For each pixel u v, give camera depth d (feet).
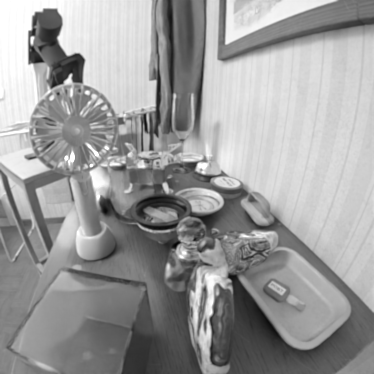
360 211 0.638
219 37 1.534
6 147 4.060
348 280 0.675
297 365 0.416
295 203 1.029
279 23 0.830
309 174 0.914
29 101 3.830
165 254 0.887
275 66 1.038
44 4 2.947
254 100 1.315
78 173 0.693
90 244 0.793
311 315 0.559
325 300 0.601
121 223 1.092
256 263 0.656
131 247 0.917
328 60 0.681
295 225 1.034
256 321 0.578
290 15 0.771
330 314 0.546
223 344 0.328
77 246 0.811
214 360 0.331
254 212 1.091
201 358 0.366
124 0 3.444
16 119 3.889
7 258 3.700
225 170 1.910
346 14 0.467
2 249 3.928
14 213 2.510
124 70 4.184
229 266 0.640
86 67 3.921
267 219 1.026
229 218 1.175
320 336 0.434
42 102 0.528
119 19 3.629
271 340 0.508
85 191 0.741
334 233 0.771
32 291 3.076
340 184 0.734
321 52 0.704
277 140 1.137
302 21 0.684
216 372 0.335
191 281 0.513
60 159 0.617
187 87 2.153
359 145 0.623
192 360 0.464
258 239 0.670
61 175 1.846
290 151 1.037
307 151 0.912
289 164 1.056
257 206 1.154
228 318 0.336
